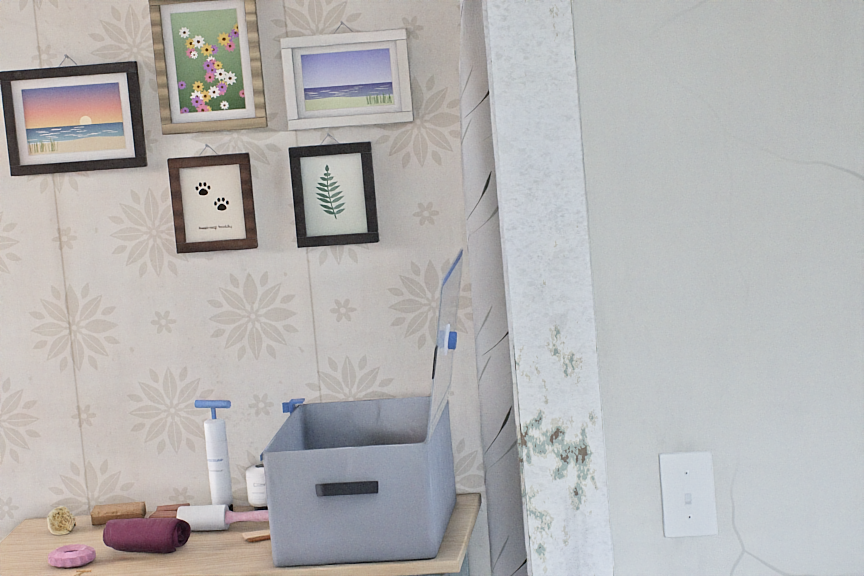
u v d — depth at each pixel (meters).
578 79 2.991
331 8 4.835
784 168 2.984
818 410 3.030
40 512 5.075
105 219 4.955
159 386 5.003
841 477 3.041
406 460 4.433
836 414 3.028
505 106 2.988
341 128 4.874
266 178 4.906
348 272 4.922
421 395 4.949
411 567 4.451
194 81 4.880
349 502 4.457
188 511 4.810
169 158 4.907
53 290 4.991
